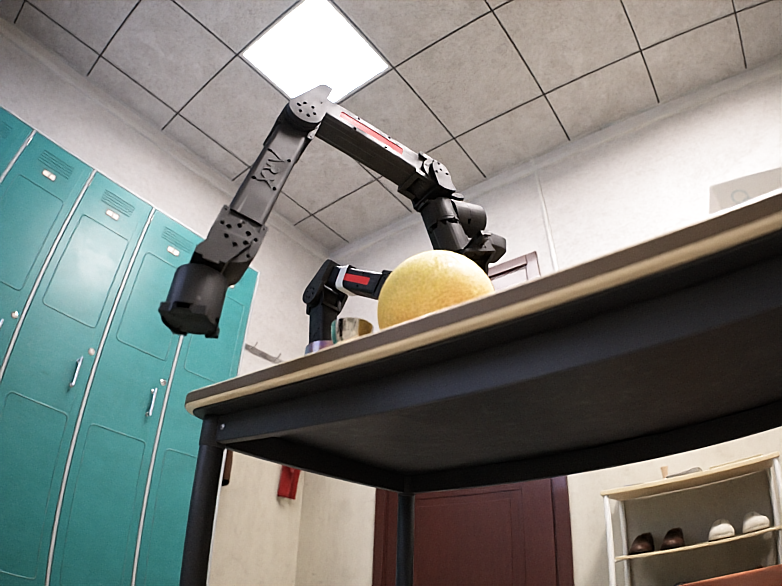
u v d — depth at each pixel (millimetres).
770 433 1368
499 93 2409
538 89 2365
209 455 597
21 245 1349
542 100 2424
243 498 2368
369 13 2036
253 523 2356
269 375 519
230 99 2470
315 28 2107
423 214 766
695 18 1849
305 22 2076
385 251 3287
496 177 2933
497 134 2658
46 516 1147
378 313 542
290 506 2605
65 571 1120
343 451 776
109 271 1635
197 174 2816
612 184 2344
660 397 529
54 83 2063
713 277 304
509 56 2205
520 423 610
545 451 760
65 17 1892
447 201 759
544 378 366
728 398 546
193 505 558
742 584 425
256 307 2917
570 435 671
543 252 2444
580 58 2169
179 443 1662
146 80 2317
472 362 412
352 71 2329
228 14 2013
